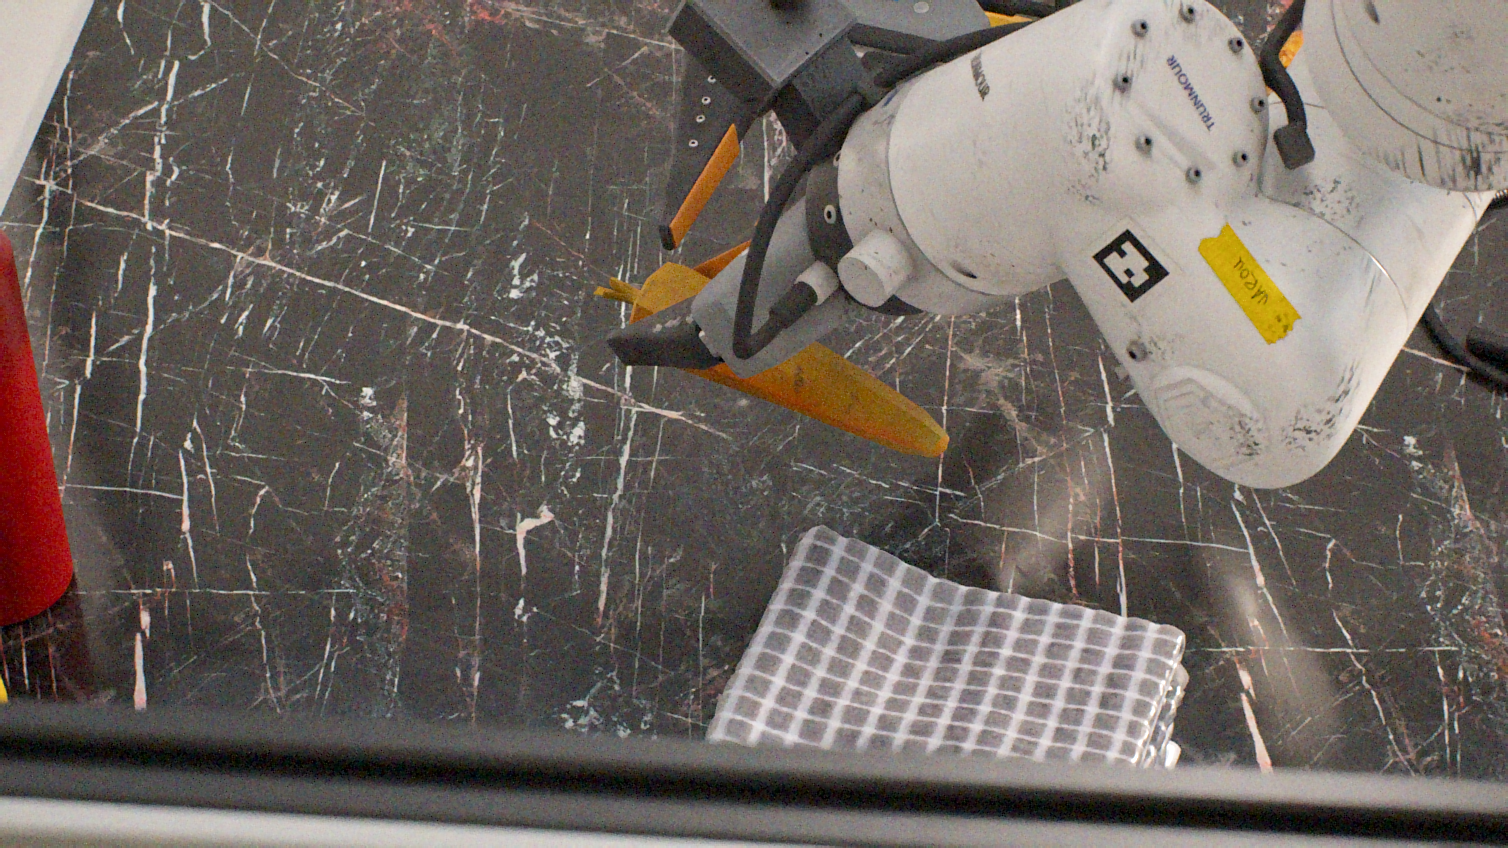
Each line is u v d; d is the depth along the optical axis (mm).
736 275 1380
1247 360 1259
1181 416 1281
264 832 579
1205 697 1545
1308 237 1271
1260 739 1527
